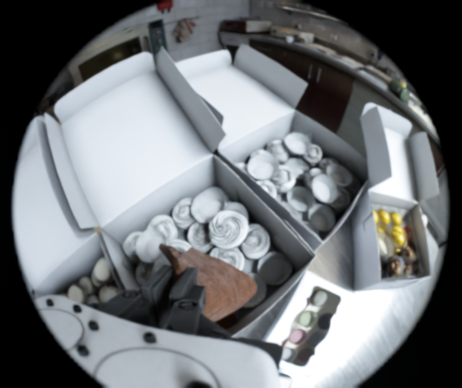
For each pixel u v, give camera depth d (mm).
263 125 422
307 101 1682
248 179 359
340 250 379
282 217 342
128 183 324
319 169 435
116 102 316
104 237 293
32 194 239
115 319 52
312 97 1598
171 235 368
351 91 1213
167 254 139
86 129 295
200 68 452
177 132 356
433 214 1026
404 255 277
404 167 340
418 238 305
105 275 303
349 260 366
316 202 439
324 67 1246
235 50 2260
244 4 1564
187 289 101
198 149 366
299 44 1276
